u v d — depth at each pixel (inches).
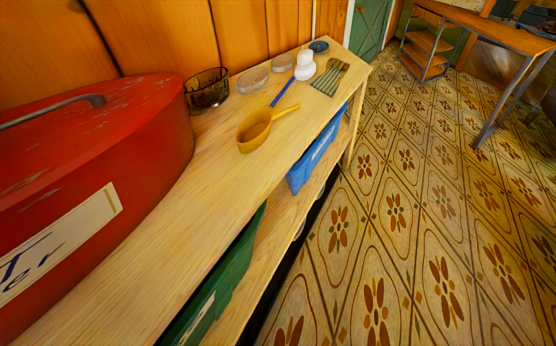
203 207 11.18
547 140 52.01
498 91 68.46
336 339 22.43
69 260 8.88
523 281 28.76
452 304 25.53
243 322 16.67
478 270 28.21
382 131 42.78
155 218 10.87
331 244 26.95
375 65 68.79
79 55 12.55
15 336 8.73
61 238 8.38
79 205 8.37
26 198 7.26
